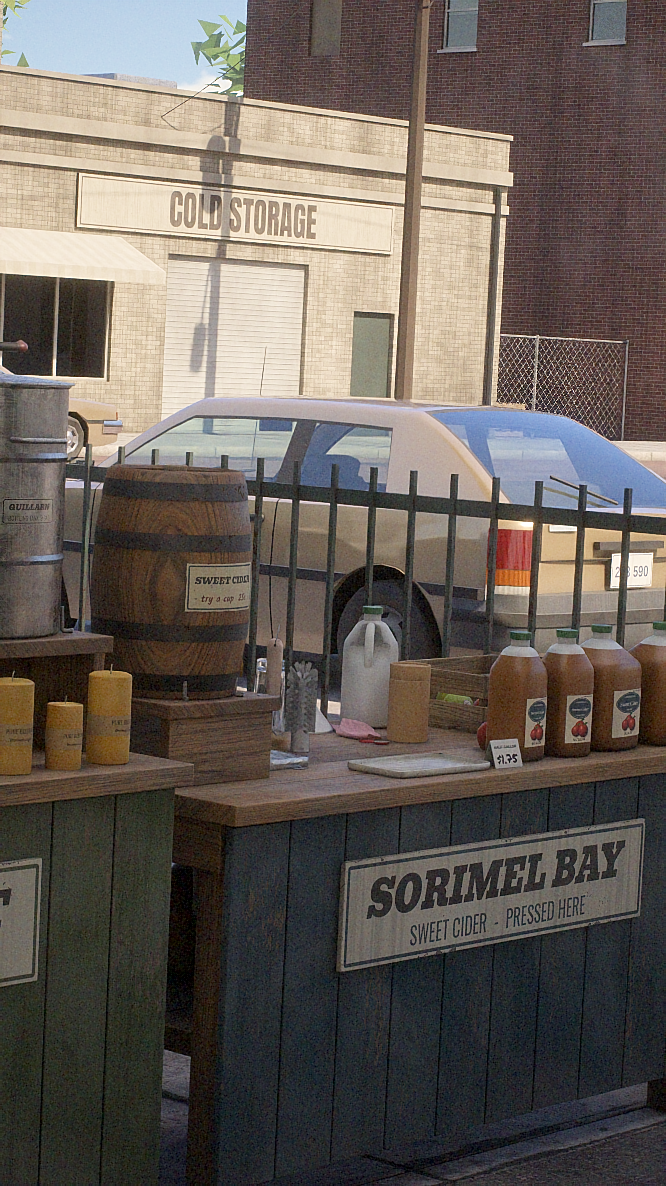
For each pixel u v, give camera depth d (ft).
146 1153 15.743
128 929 15.483
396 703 18.867
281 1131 16.546
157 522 16.429
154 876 15.592
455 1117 17.724
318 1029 16.703
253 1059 16.314
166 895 15.674
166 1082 19.782
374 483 23.166
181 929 17.635
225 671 16.697
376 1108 17.156
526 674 18.125
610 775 18.455
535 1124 19.143
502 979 17.944
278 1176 16.563
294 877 16.428
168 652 16.487
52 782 14.869
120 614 16.537
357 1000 16.936
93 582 16.753
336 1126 16.901
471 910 17.586
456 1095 17.711
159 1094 15.776
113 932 15.401
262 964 16.296
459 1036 17.679
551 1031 18.371
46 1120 15.163
